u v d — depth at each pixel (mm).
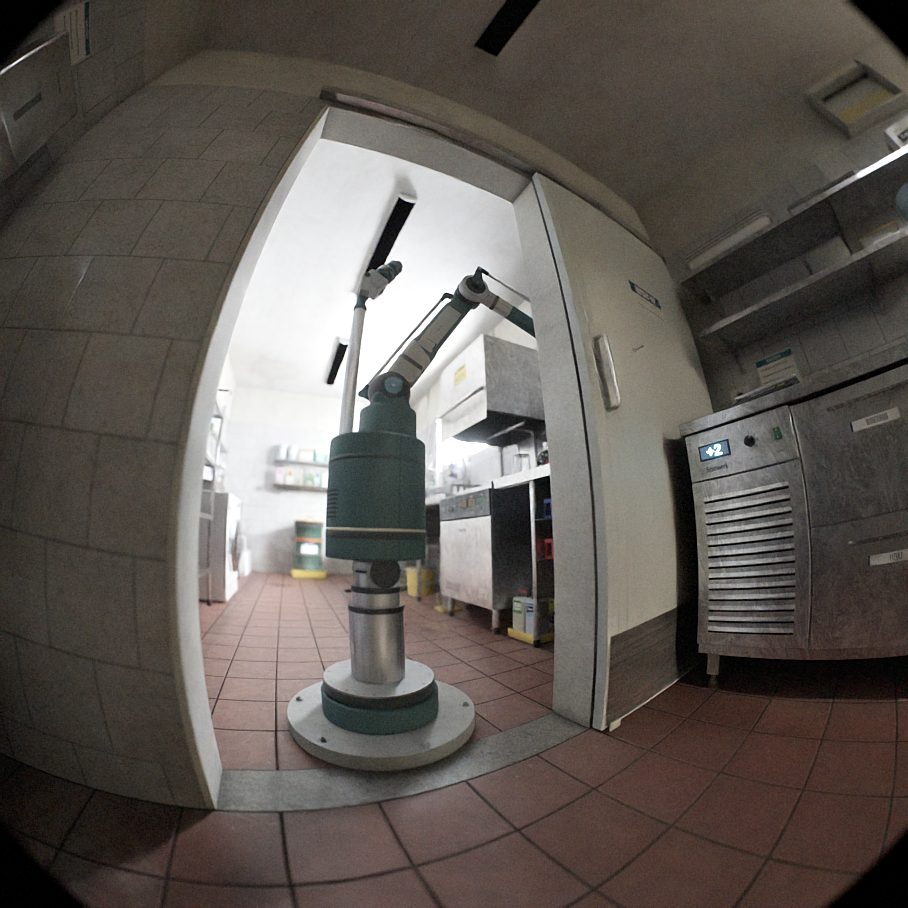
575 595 866
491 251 2444
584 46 841
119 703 290
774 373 1134
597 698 710
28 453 304
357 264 2525
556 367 1052
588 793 433
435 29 815
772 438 701
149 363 466
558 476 999
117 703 288
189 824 226
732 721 523
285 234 2095
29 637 223
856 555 433
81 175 374
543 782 498
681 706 692
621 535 837
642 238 1548
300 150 739
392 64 996
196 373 509
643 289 1316
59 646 259
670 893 128
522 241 1278
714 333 1212
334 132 952
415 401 5468
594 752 582
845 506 485
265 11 541
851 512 467
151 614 379
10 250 266
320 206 1902
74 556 327
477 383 2218
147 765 267
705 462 897
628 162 1519
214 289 552
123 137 440
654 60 813
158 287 491
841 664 491
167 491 447
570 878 218
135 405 442
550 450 1044
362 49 887
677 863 182
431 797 466
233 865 179
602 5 588
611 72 957
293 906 138
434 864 275
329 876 218
